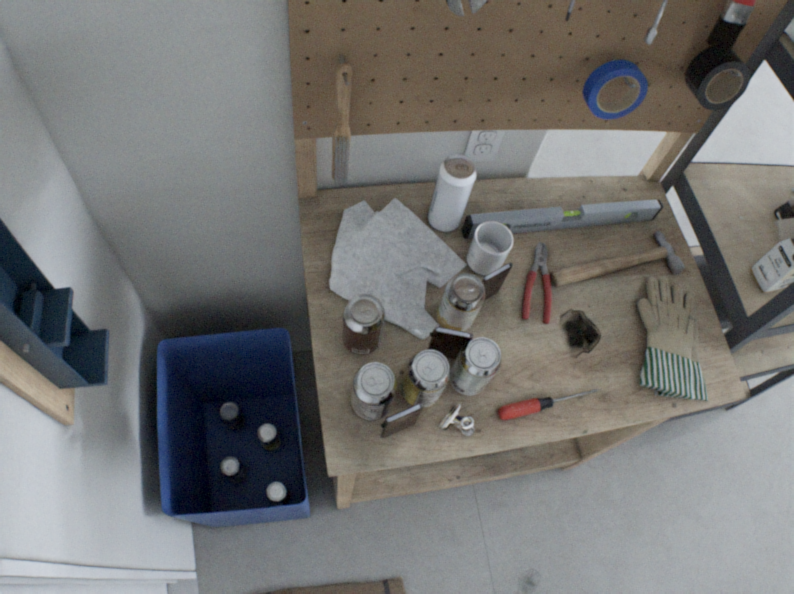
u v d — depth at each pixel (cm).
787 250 97.9
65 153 90.1
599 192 120.9
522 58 85.7
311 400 184.2
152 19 71.1
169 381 141.5
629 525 175.8
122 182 100.9
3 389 64.6
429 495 174.5
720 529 177.2
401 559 164.4
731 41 78.7
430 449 91.5
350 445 90.3
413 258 105.6
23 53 68.9
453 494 175.5
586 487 180.7
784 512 181.7
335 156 93.9
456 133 106.8
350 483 123.4
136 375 129.6
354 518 168.6
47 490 72.8
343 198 112.0
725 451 191.3
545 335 103.3
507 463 164.0
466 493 176.0
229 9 73.0
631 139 258.6
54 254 86.9
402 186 115.0
